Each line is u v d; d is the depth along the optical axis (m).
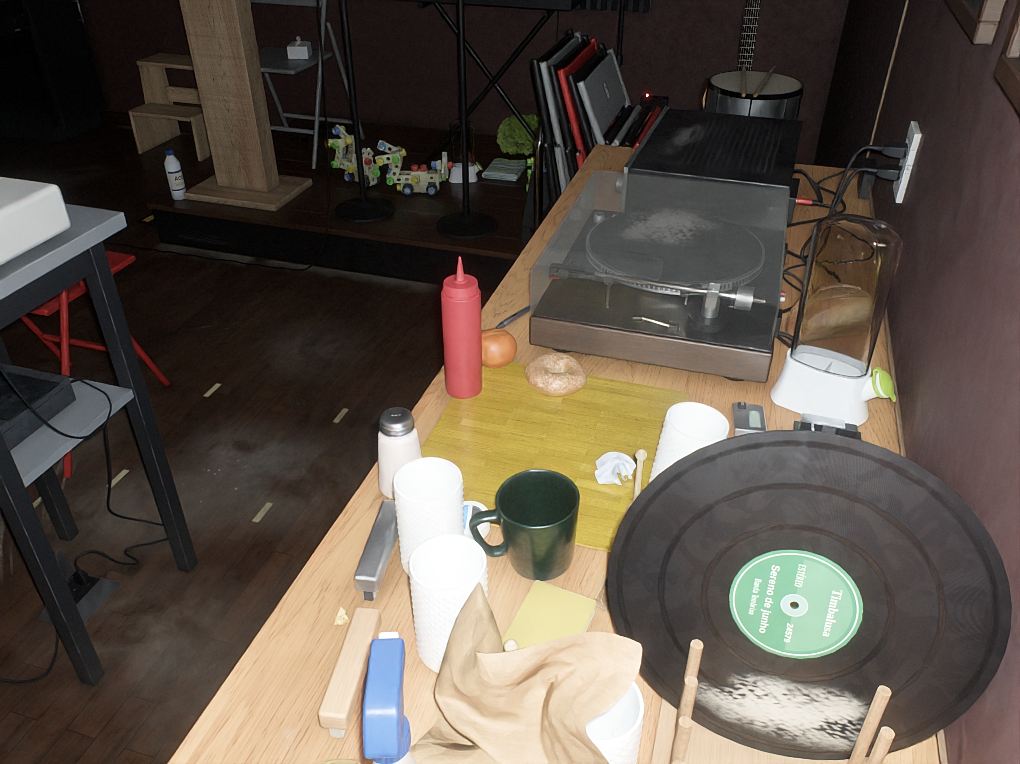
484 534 0.938
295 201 3.546
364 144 4.165
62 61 4.572
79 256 1.541
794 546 0.643
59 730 1.692
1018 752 0.575
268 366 2.808
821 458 0.614
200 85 3.365
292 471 2.357
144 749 1.657
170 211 3.521
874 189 1.744
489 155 4.033
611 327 1.199
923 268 1.138
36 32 4.385
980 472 0.753
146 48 4.666
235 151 3.485
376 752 0.549
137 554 2.092
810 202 1.595
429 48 4.176
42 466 1.537
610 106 2.352
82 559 2.078
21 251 1.373
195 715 1.718
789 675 0.682
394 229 3.307
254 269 3.410
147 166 4.409
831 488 0.620
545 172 3.086
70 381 1.726
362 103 4.448
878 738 0.607
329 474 2.346
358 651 0.770
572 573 0.899
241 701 0.770
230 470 2.360
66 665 1.820
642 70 3.924
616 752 0.613
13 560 2.076
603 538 0.938
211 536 2.144
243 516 2.205
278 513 2.214
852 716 0.677
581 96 2.177
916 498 0.604
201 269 3.409
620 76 2.492
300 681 0.787
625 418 1.126
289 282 3.316
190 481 2.321
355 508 0.984
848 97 2.724
